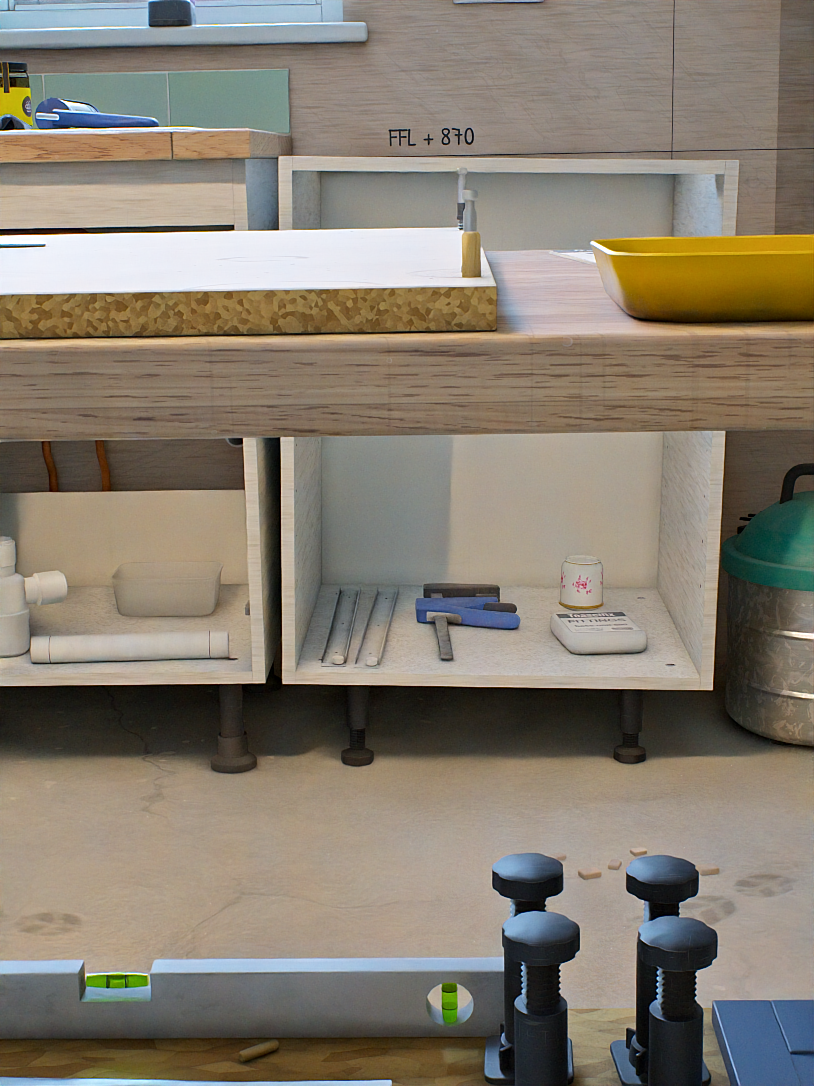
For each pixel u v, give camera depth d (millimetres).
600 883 2085
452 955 1904
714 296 663
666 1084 1044
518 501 2848
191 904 2048
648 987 1136
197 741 2625
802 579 2446
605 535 2857
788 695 2502
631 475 2834
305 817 2312
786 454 2886
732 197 2233
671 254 656
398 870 2134
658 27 2740
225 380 647
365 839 2233
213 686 2899
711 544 2335
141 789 2428
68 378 648
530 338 642
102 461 2861
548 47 2751
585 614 2587
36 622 2682
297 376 646
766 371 642
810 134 2770
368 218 2752
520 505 2849
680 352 641
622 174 2727
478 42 2751
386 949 1921
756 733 2571
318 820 2301
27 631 2507
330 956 1907
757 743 2568
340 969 1224
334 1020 1229
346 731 2658
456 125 2781
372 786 2422
